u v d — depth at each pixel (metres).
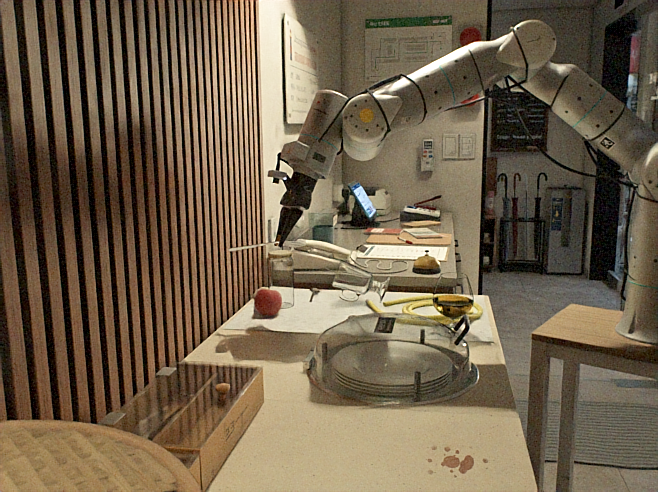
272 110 1.883
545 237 5.853
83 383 0.917
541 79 1.383
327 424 0.977
